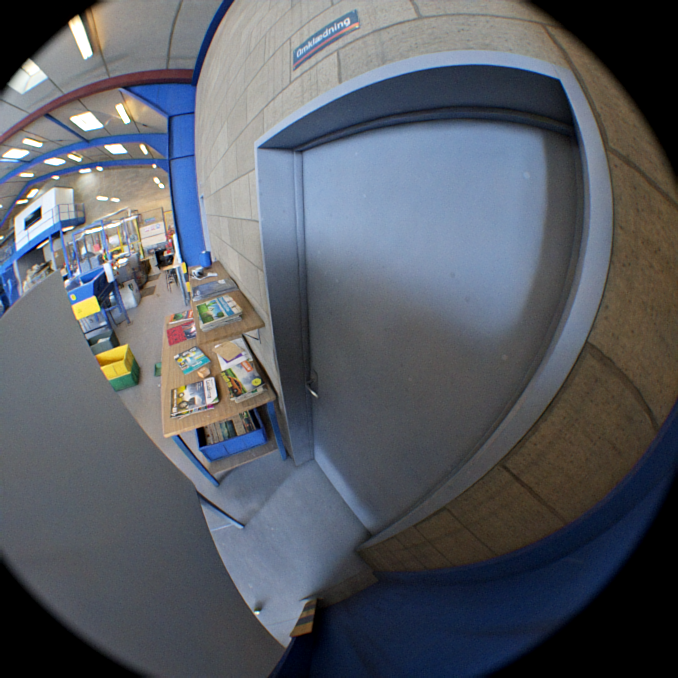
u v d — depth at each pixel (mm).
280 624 498
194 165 3017
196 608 153
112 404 423
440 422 504
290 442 1534
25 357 139
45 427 145
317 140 543
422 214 401
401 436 662
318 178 656
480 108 172
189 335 1840
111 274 3098
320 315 928
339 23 130
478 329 368
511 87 73
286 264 879
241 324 1085
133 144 5327
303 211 796
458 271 375
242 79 542
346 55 189
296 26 191
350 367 834
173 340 1796
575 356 117
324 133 491
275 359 1118
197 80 1869
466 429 431
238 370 1442
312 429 1500
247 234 958
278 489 1513
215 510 905
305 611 481
